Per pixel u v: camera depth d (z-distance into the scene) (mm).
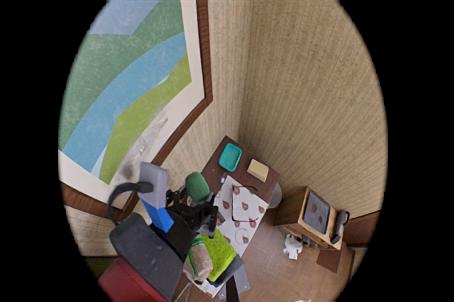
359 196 405
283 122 652
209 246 406
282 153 820
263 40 413
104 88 97
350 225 612
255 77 587
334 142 441
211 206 234
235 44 381
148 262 76
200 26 195
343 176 477
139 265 67
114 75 105
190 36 199
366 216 373
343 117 334
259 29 384
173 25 150
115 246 65
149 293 53
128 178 206
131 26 89
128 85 137
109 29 63
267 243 1076
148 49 138
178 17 147
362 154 306
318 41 250
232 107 654
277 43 382
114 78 107
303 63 359
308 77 382
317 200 737
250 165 618
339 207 623
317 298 569
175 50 190
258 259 996
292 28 291
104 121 116
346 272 587
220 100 497
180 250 121
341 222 532
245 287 828
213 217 200
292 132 645
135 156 211
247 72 596
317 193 767
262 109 704
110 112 123
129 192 218
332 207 685
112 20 59
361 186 369
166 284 74
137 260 70
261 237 1116
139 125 195
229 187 596
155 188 100
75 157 74
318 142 533
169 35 157
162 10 113
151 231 108
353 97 248
